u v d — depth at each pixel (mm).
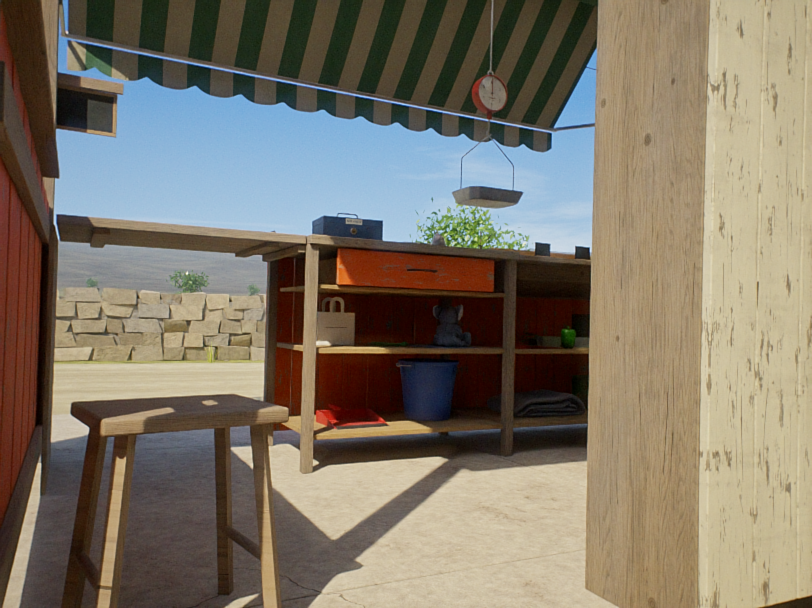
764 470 1270
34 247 1770
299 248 2506
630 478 1361
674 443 1265
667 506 1276
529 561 1630
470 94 4179
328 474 2471
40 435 1988
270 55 3618
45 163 1864
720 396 1217
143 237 2435
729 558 1225
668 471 1276
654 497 1305
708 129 1223
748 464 1250
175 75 3488
